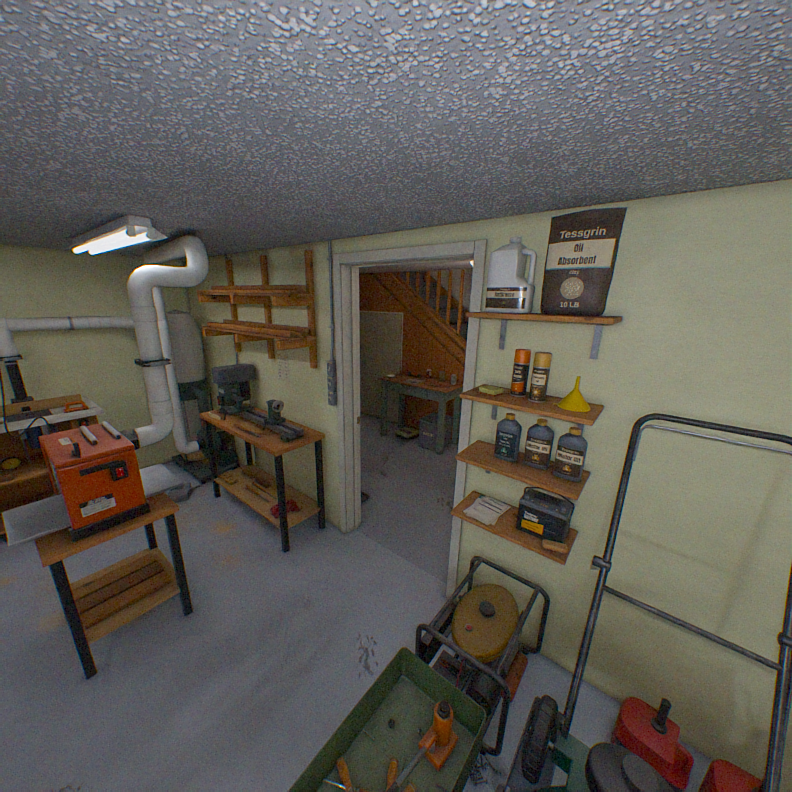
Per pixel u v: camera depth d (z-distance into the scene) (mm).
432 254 1691
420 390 4033
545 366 1339
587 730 1473
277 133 747
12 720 1470
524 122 681
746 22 430
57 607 2001
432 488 3338
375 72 539
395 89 582
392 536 2653
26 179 1085
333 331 2278
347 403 2395
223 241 2253
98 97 623
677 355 1191
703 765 1369
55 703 1534
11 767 1325
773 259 1007
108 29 462
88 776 1304
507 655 1345
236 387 2877
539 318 1219
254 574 2265
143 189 1165
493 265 1369
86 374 3091
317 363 2467
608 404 1355
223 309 3184
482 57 501
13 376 2653
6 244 2584
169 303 3493
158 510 1748
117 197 1269
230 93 603
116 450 1569
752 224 1019
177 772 1320
